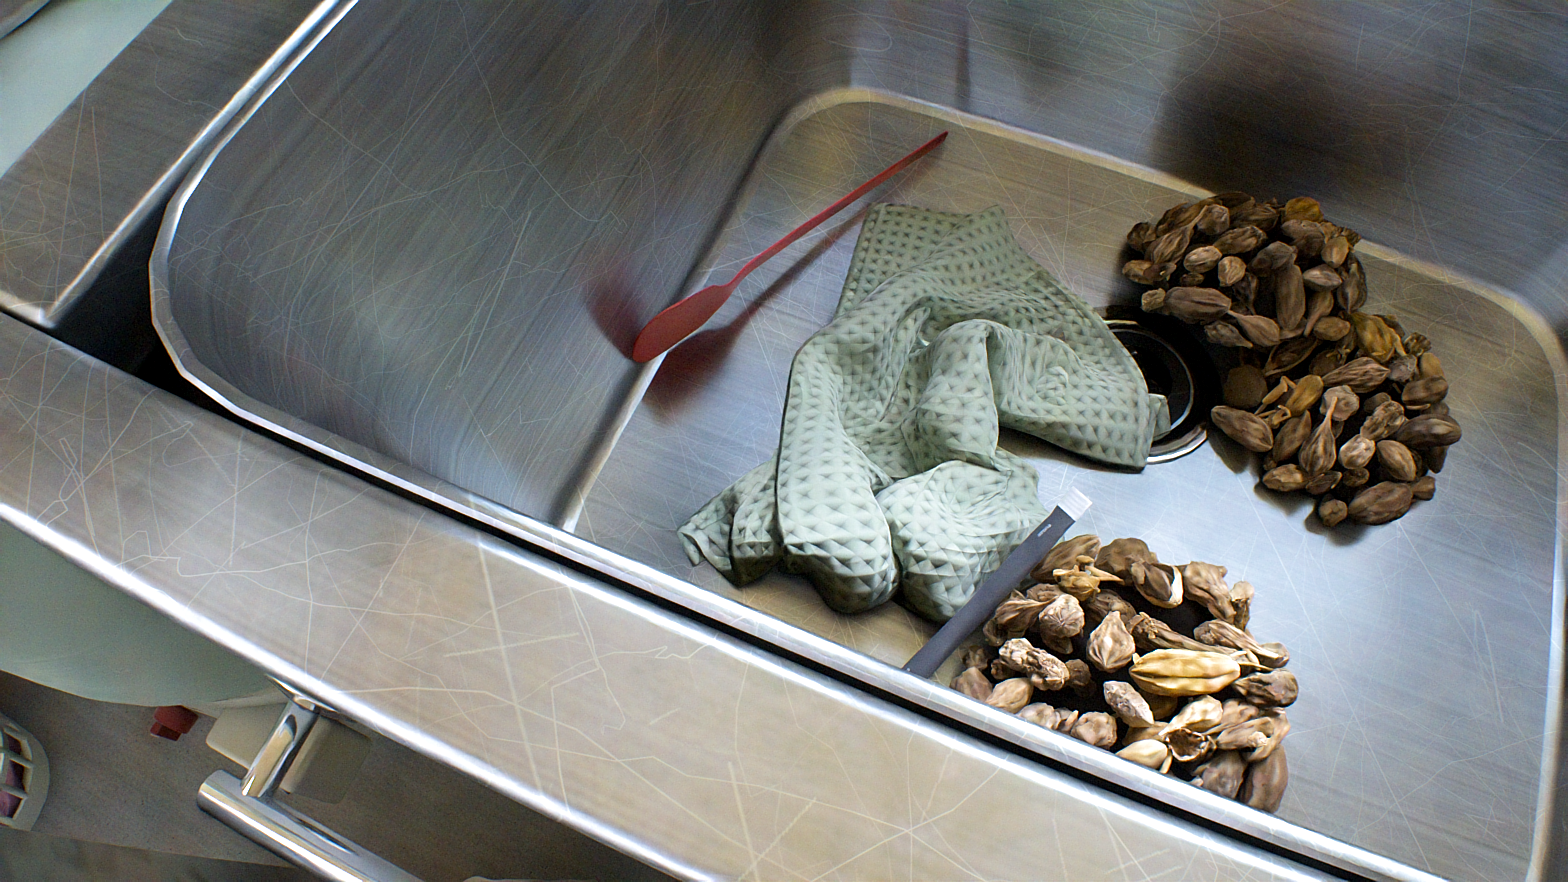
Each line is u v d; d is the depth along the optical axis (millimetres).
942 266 429
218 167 194
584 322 365
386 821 962
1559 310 421
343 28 215
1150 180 475
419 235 263
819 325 437
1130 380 401
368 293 251
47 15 267
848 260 454
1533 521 385
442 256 275
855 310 409
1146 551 328
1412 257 448
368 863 223
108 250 182
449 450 302
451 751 135
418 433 282
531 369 339
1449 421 363
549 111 302
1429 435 365
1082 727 278
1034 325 432
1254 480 397
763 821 130
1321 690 355
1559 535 381
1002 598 338
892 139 490
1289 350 395
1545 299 425
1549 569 374
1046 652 311
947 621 353
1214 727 281
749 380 423
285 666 141
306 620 144
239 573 148
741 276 426
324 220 228
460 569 148
